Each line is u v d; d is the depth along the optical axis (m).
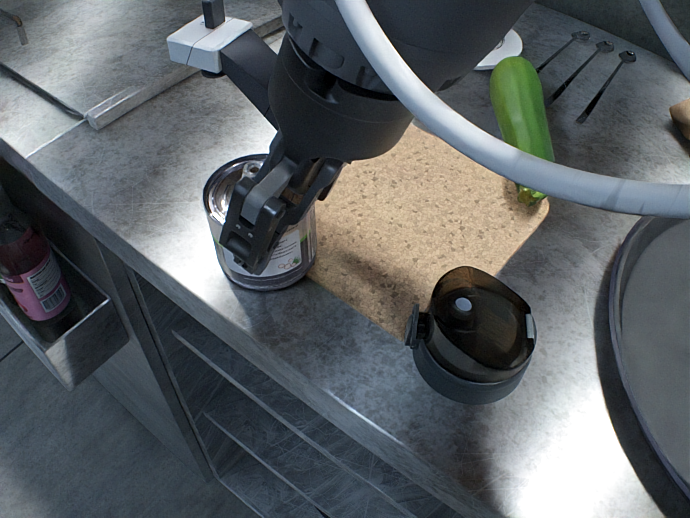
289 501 1.074
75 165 0.514
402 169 0.508
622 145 0.550
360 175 0.502
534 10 0.739
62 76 0.591
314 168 0.307
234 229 0.313
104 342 0.707
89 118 0.542
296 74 0.263
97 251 0.607
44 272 0.648
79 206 0.487
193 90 0.590
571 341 0.402
